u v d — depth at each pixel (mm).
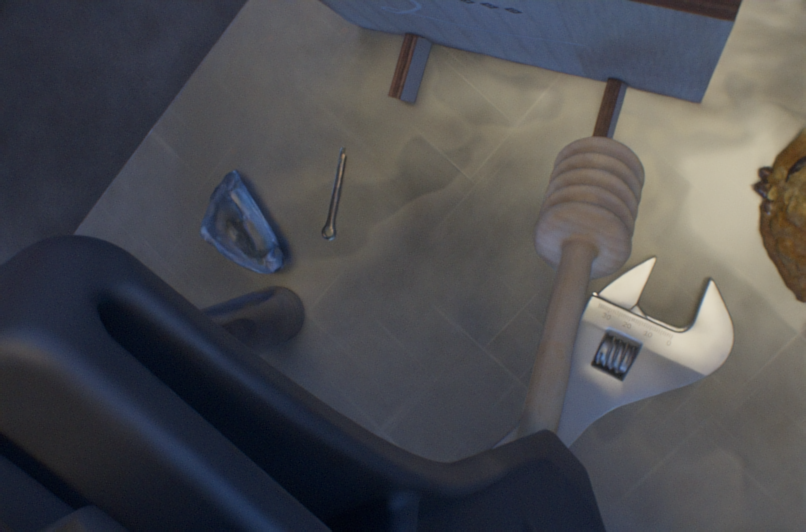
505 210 400
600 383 385
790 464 379
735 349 380
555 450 146
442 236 409
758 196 371
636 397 381
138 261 53
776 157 367
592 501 147
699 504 391
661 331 374
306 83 419
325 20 413
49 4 1383
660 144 379
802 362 373
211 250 442
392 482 73
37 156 1420
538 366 167
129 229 454
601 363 396
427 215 410
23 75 1410
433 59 401
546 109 390
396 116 409
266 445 63
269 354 440
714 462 388
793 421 377
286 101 423
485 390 412
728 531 389
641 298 388
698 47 262
